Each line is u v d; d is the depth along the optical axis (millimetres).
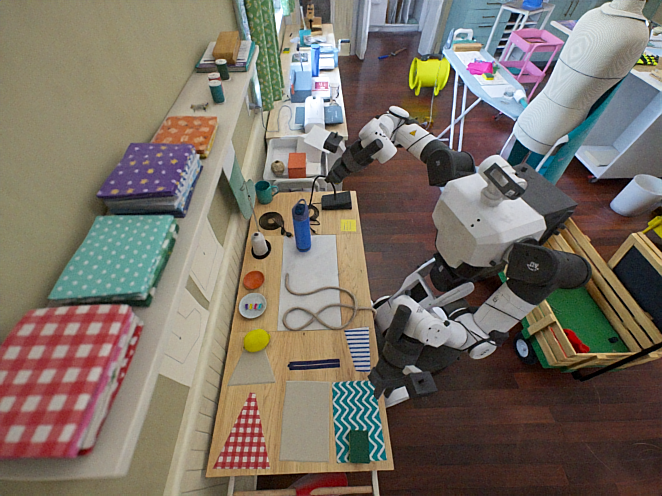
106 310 327
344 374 985
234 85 787
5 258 334
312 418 904
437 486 1371
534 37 3102
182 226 466
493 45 4115
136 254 391
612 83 1301
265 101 1565
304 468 828
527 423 1528
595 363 1433
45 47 390
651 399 1600
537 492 1360
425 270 1196
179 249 437
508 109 1854
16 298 345
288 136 1809
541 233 763
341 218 1436
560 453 1451
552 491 1363
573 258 688
